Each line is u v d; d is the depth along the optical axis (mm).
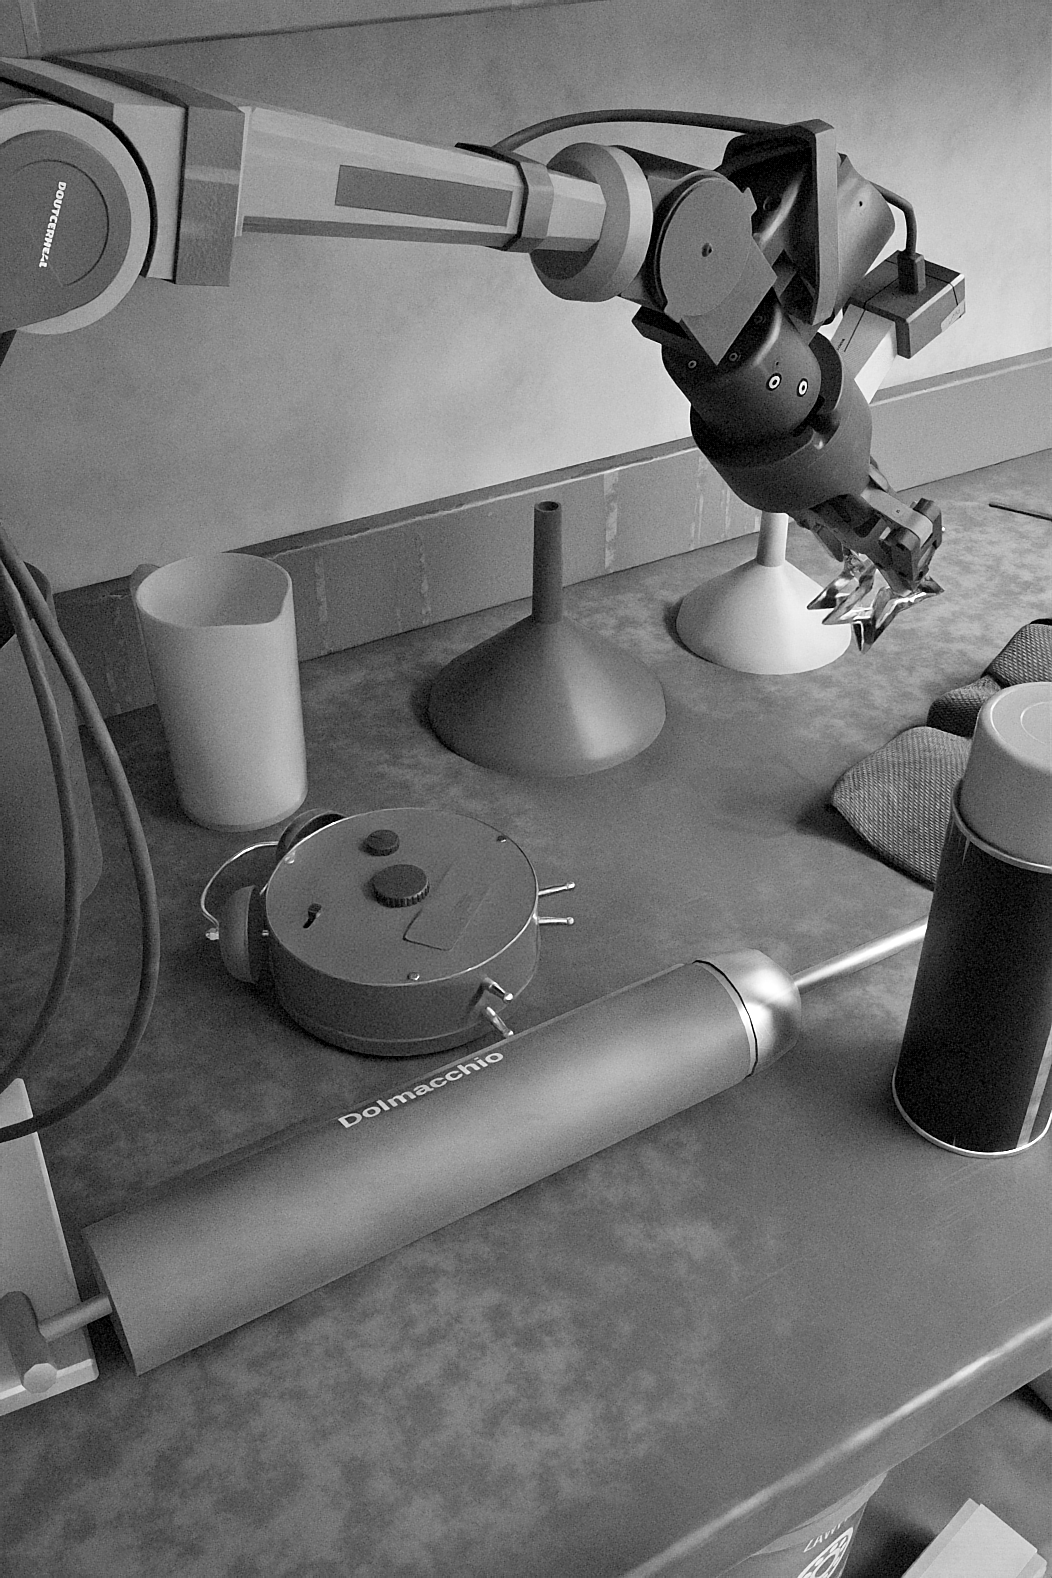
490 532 964
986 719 540
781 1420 534
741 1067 632
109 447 829
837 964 677
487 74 827
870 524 752
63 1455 524
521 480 972
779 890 767
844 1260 588
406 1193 562
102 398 812
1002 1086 603
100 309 414
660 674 933
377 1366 551
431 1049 669
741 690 918
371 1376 548
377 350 881
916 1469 1226
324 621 934
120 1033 686
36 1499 511
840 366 668
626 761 858
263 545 899
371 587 939
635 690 876
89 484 834
